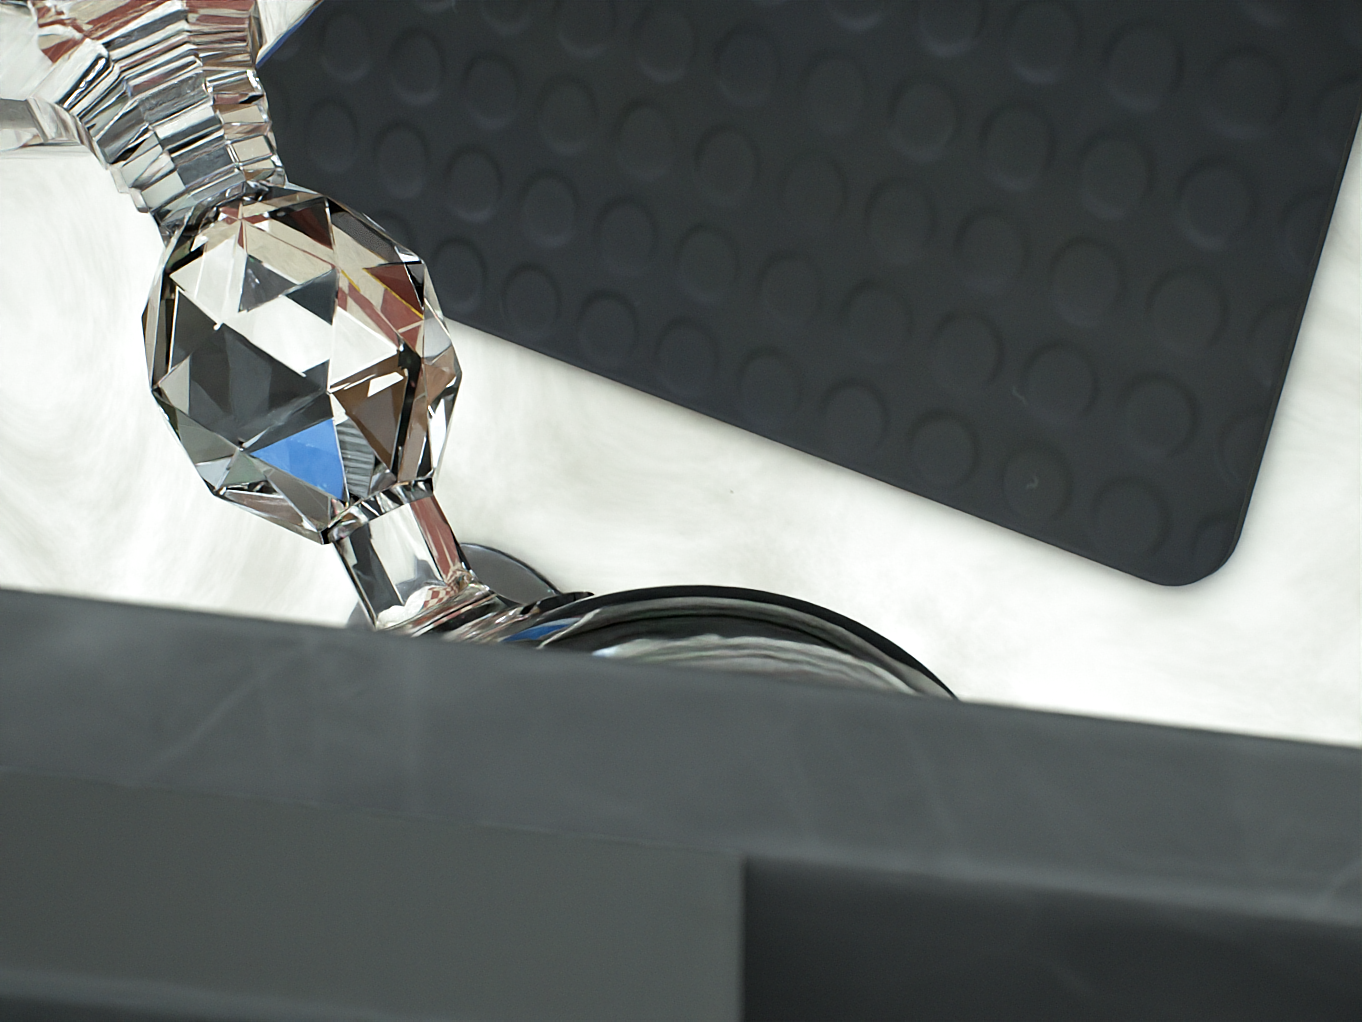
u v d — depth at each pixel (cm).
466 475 55.2
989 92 46.7
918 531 49.4
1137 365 46.0
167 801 5.4
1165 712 47.2
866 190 48.4
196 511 59.6
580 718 5.9
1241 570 46.0
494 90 52.7
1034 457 47.4
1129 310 45.9
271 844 5.3
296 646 6.0
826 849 5.6
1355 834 5.8
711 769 5.7
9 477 62.9
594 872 5.4
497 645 6.1
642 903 5.3
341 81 54.8
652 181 50.9
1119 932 5.6
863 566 50.2
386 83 54.1
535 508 54.3
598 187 51.6
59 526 62.2
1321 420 44.7
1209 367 45.3
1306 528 45.2
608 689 6.0
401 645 6.0
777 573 51.3
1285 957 5.6
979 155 47.0
